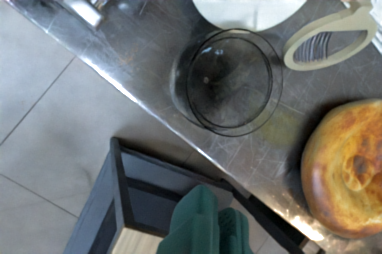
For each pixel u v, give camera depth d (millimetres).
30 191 1181
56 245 1245
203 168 1373
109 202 1120
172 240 141
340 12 341
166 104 395
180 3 377
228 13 333
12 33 1072
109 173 1101
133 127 1249
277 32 422
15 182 1161
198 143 417
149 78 383
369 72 478
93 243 1110
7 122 1116
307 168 439
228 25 333
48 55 1115
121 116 1228
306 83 450
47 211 1211
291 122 454
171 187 1180
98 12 285
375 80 485
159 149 1297
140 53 374
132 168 1122
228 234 157
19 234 1197
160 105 393
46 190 1196
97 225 1123
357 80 475
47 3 337
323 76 456
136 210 1049
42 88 1128
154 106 391
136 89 380
